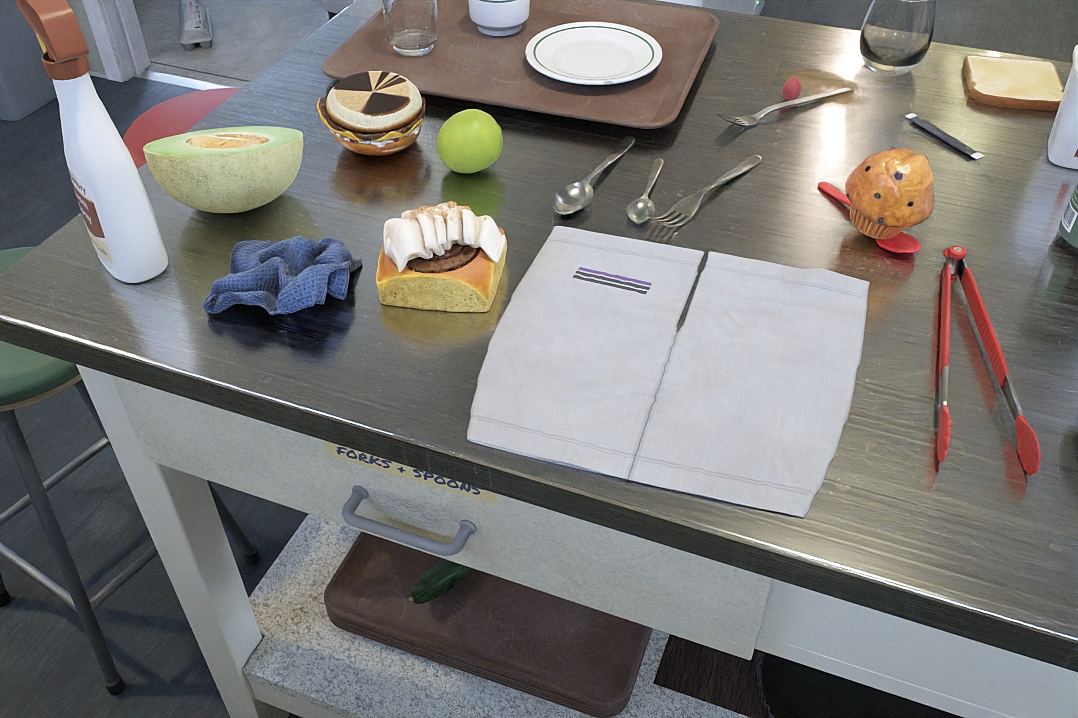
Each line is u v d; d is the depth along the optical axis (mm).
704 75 1238
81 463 1722
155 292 921
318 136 1131
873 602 699
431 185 1054
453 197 1037
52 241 982
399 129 1057
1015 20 3473
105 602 1723
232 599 1294
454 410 805
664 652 1377
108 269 932
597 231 990
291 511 1870
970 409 804
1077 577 683
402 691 1337
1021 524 717
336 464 903
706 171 1072
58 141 2887
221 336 874
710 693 1331
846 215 1009
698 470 753
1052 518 721
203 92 1781
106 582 1754
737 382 816
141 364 857
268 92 1210
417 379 833
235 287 885
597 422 791
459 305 892
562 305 900
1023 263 948
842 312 891
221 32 3429
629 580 848
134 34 3143
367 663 1368
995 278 931
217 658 1359
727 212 1014
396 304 901
